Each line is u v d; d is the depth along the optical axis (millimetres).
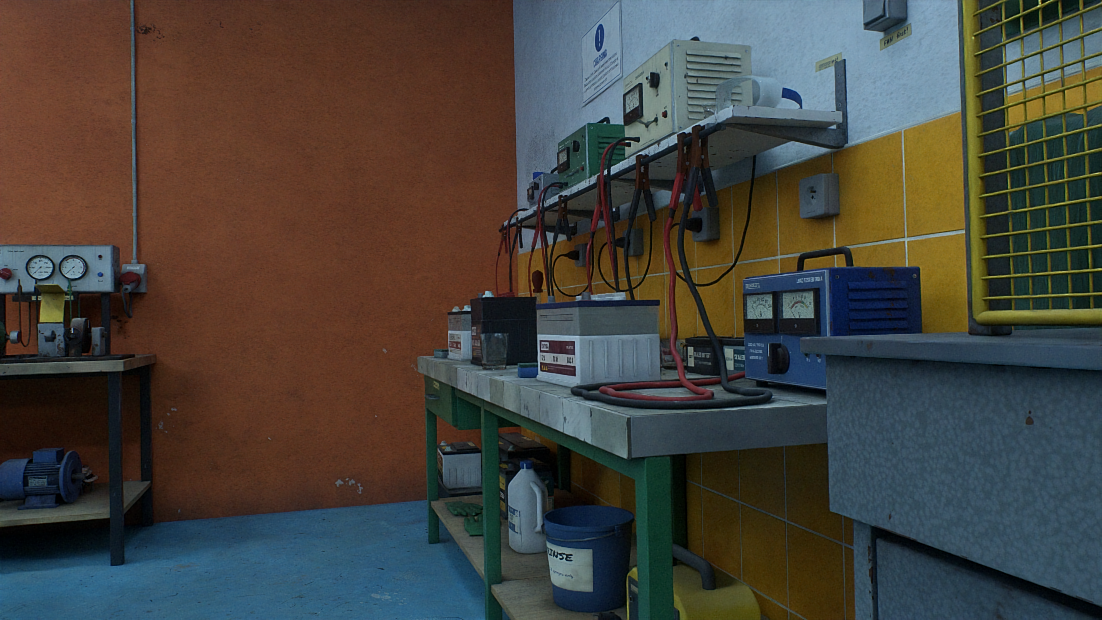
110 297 3621
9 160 3520
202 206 3739
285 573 2868
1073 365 394
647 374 1628
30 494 3099
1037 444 431
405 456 3976
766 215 1919
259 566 2958
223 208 3764
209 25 3766
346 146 3930
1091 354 384
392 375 3967
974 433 472
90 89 3617
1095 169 1000
